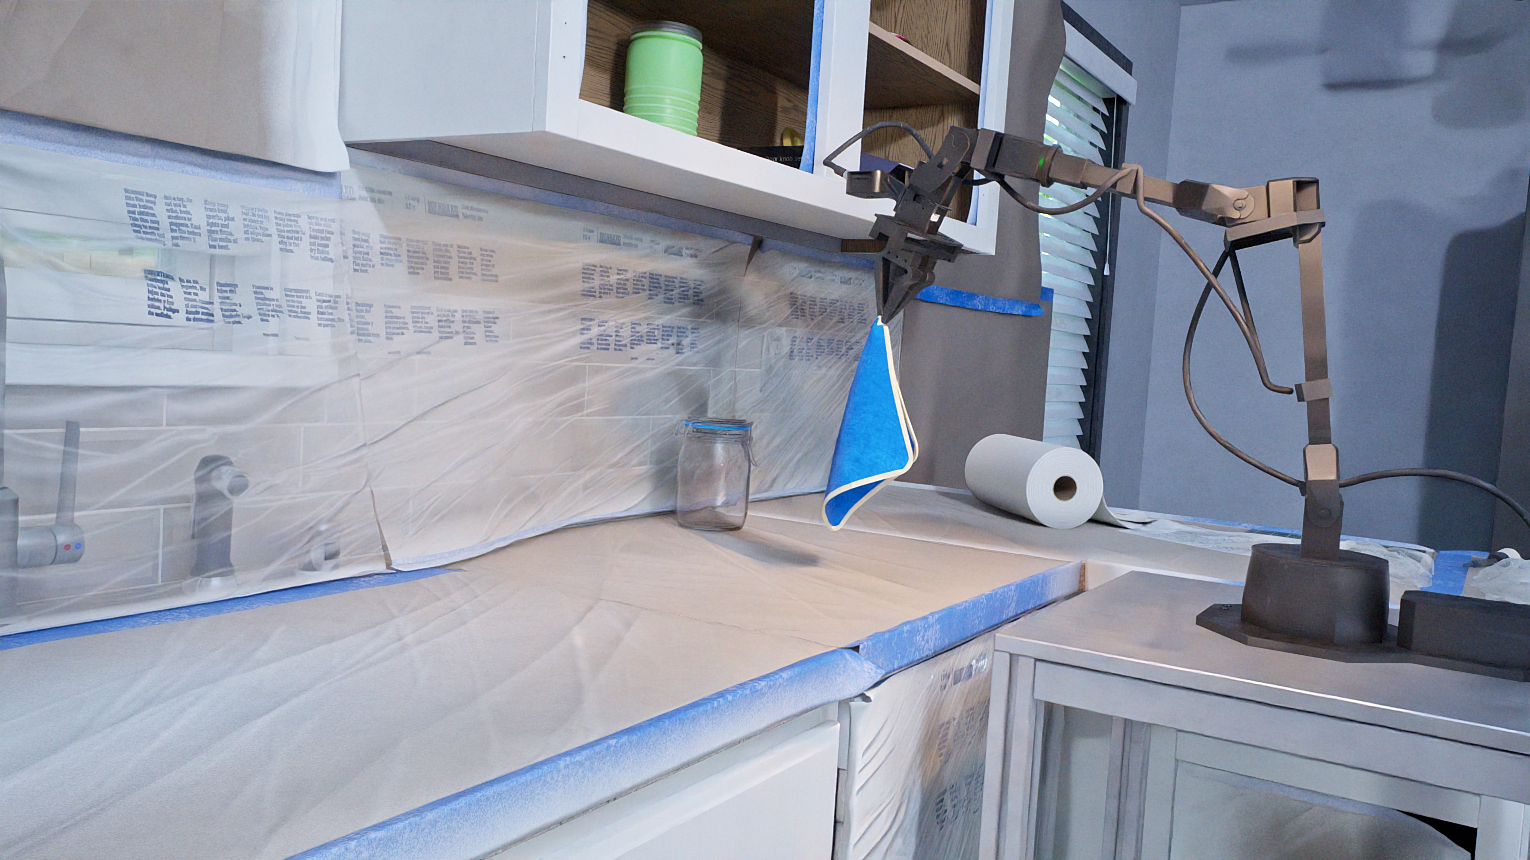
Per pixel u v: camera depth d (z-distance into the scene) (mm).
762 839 985
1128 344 4107
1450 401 3892
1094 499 2012
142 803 653
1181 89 4301
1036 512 1991
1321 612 1135
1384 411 3990
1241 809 1598
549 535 1614
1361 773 1505
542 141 1380
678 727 841
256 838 610
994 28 2103
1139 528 2042
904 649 1166
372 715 817
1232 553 1844
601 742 779
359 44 1289
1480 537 3859
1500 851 1431
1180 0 4230
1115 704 1062
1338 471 1148
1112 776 1506
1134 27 3834
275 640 1001
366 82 1285
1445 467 3904
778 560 1526
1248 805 1594
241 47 1175
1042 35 2998
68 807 645
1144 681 1049
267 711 807
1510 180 3796
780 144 2086
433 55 1232
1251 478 4209
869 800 1161
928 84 2047
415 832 639
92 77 1055
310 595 1159
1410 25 3928
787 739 1049
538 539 1577
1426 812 1469
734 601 1266
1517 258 3790
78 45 1048
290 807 651
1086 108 3627
